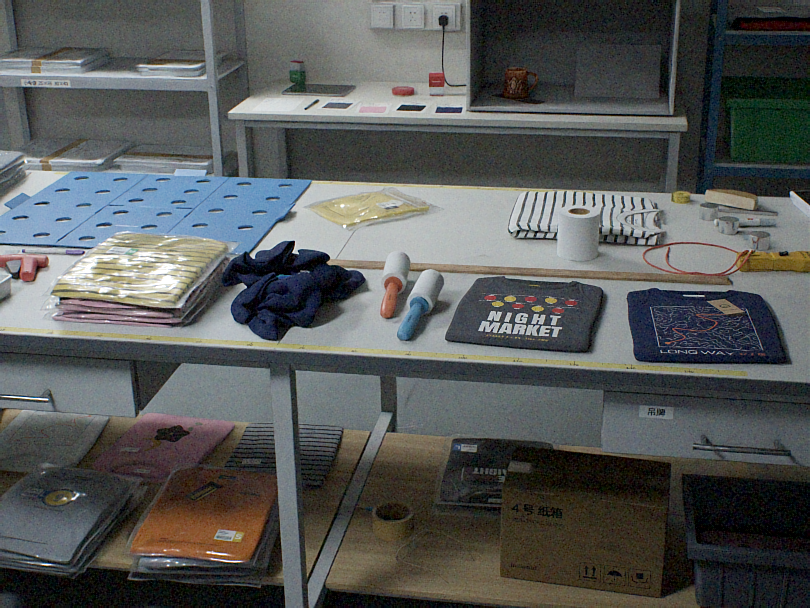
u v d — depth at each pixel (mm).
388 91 4506
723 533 2662
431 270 2388
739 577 2448
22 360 2349
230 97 4814
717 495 2674
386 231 2814
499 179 4741
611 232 2691
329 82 4679
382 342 2215
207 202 3026
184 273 2357
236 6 4632
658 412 2144
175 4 4710
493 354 2158
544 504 2522
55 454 3135
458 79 4619
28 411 3370
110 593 2922
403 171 4800
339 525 2833
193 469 2851
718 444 2147
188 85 4404
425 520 2837
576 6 4340
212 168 4590
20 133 5043
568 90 4364
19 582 2971
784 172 4131
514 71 4189
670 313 2275
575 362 2119
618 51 4320
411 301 2314
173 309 2290
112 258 2418
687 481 2657
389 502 2826
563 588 2578
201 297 2441
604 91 4249
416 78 4647
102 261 2406
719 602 2481
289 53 4702
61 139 4968
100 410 2360
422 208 2936
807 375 2055
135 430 3251
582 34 4374
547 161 4678
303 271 2348
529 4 4367
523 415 3757
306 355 2182
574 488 2526
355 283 2455
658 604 2520
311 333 2260
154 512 2681
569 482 2550
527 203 2899
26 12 4835
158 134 4932
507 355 2153
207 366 4135
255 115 4207
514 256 2639
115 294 2281
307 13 4628
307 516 2862
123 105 4911
